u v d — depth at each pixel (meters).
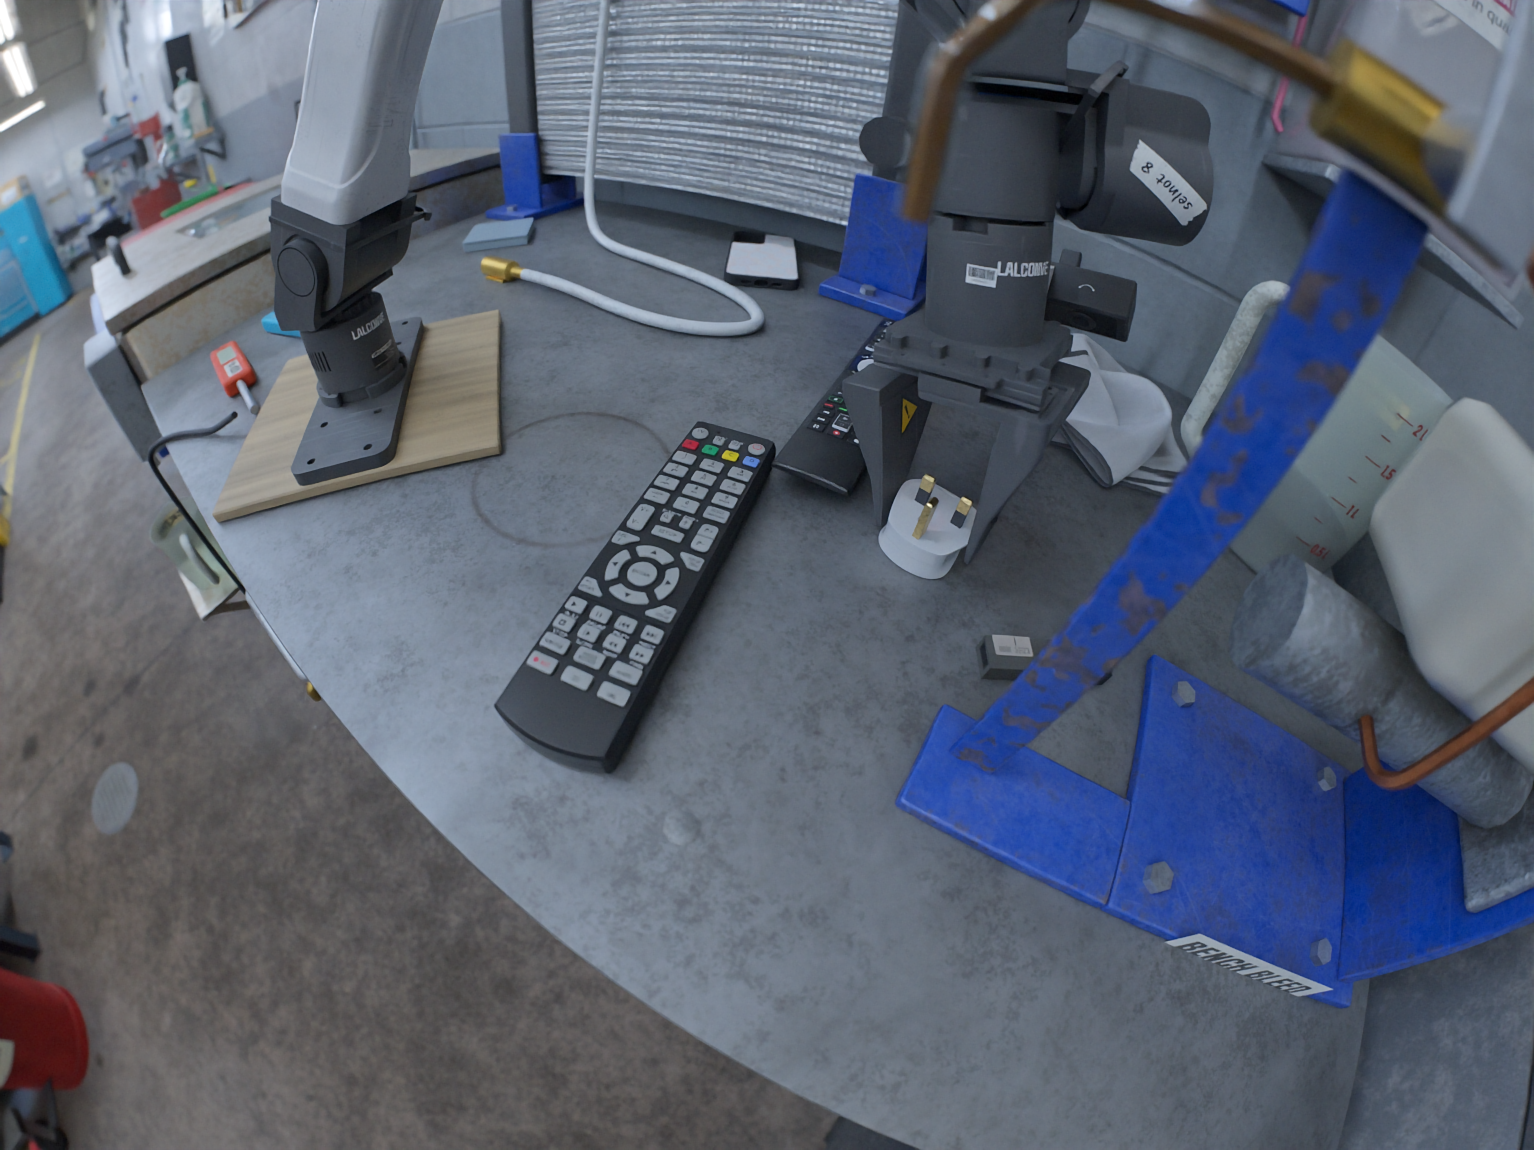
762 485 0.301
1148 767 0.197
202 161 1.397
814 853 0.185
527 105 0.556
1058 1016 0.138
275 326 0.431
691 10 0.396
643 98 0.492
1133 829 0.179
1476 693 0.058
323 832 0.895
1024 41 0.124
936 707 0.226
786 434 0.346
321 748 1.016
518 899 0.166
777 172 0.485
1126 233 0.180
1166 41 0.273
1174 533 0.102
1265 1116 0.086
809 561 0.277
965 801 0.191
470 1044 0.682
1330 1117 0.071
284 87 0.941
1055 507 0.319
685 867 0.179
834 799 0.199
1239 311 0.240
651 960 0.156
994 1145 0.108
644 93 0.488
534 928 0.845
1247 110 0.267
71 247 3.580
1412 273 0.233
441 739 0.203
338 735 1.043
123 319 0.354
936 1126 0.116
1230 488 0.087
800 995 0.150
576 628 0.221
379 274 0.288
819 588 0.267
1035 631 0.255
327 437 0.298
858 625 0.253
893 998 0.149
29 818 0.666
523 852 0.177
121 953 0.576
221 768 0.932
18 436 1.800
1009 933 0.162
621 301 0.469
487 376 0.362
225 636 1.163
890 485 0.281
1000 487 0.225
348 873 0.852
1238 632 0.141
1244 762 0.195
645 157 0.546
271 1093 0.513
